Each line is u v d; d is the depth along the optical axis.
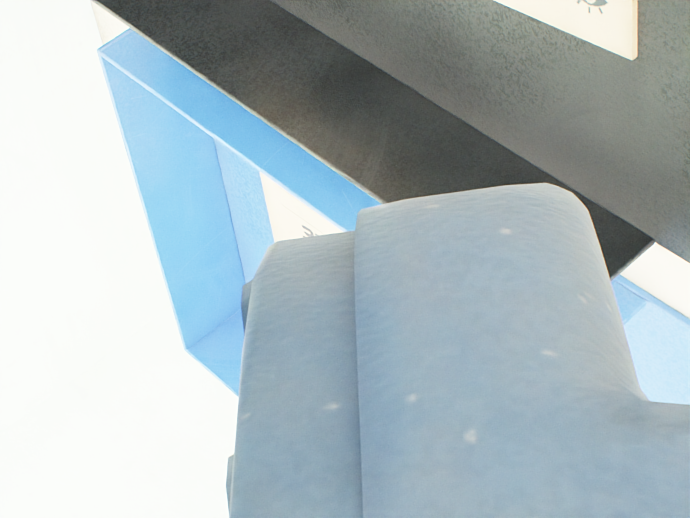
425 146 0.581
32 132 0.861
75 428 0.995
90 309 0.993
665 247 0.535
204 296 0.879
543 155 0.560
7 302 0.929
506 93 0.554
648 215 0.531
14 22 0.805
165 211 0.806
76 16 0.835
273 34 0.637
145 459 0.971
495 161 0.571
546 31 0.511
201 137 0.793
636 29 0.473
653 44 0.472
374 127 0.592
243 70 0.624
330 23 0.625
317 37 0.632
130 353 1.032
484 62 0.552
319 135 0.592
